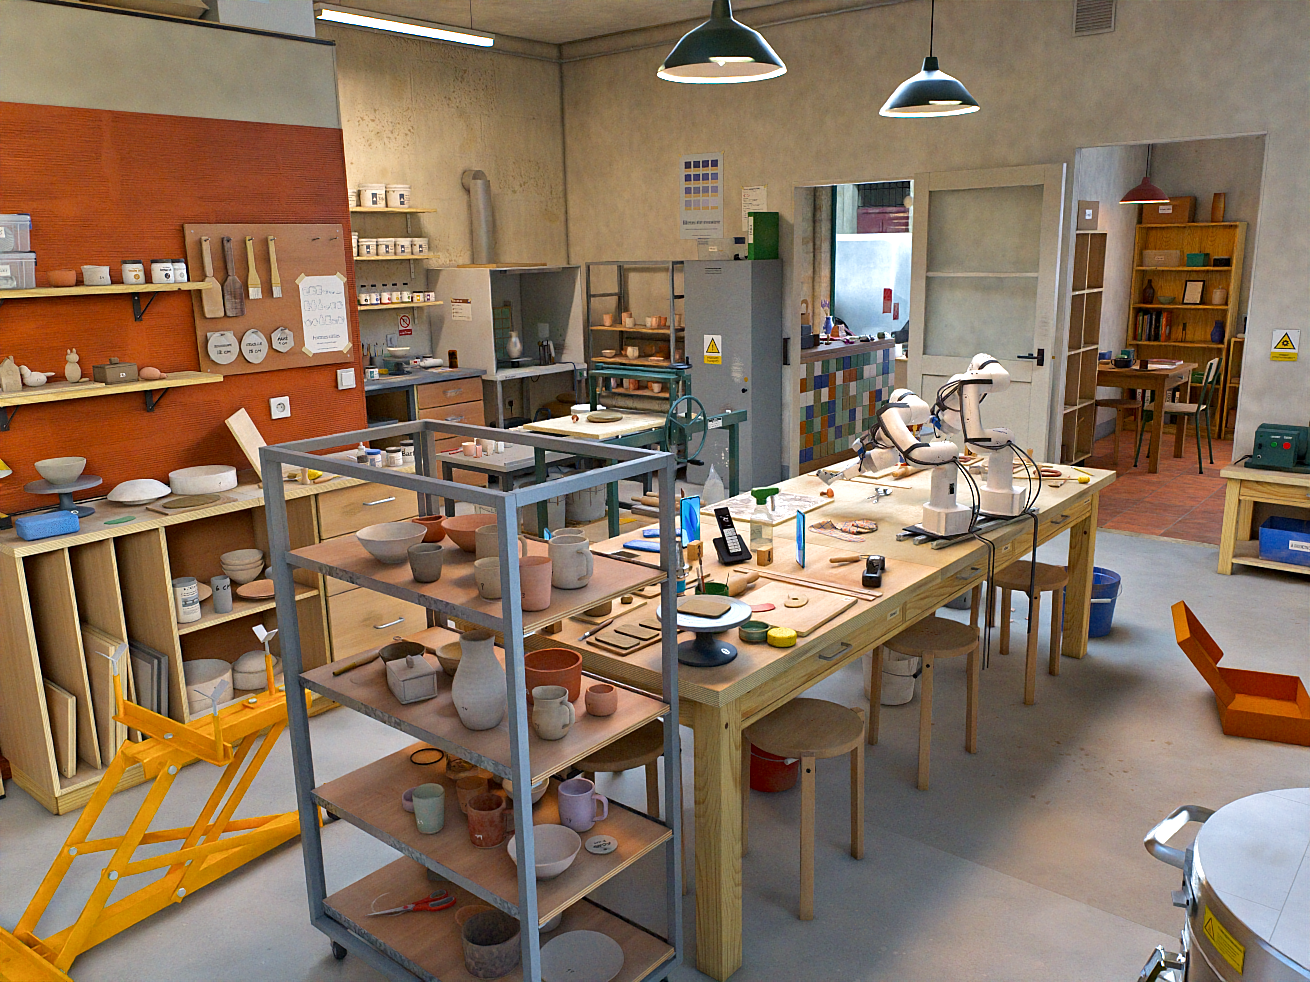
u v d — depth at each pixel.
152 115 3.603
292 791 3.409
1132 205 8.863
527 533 6.028
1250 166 8.620
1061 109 5.901
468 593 2.044
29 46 3.295
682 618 2.356
